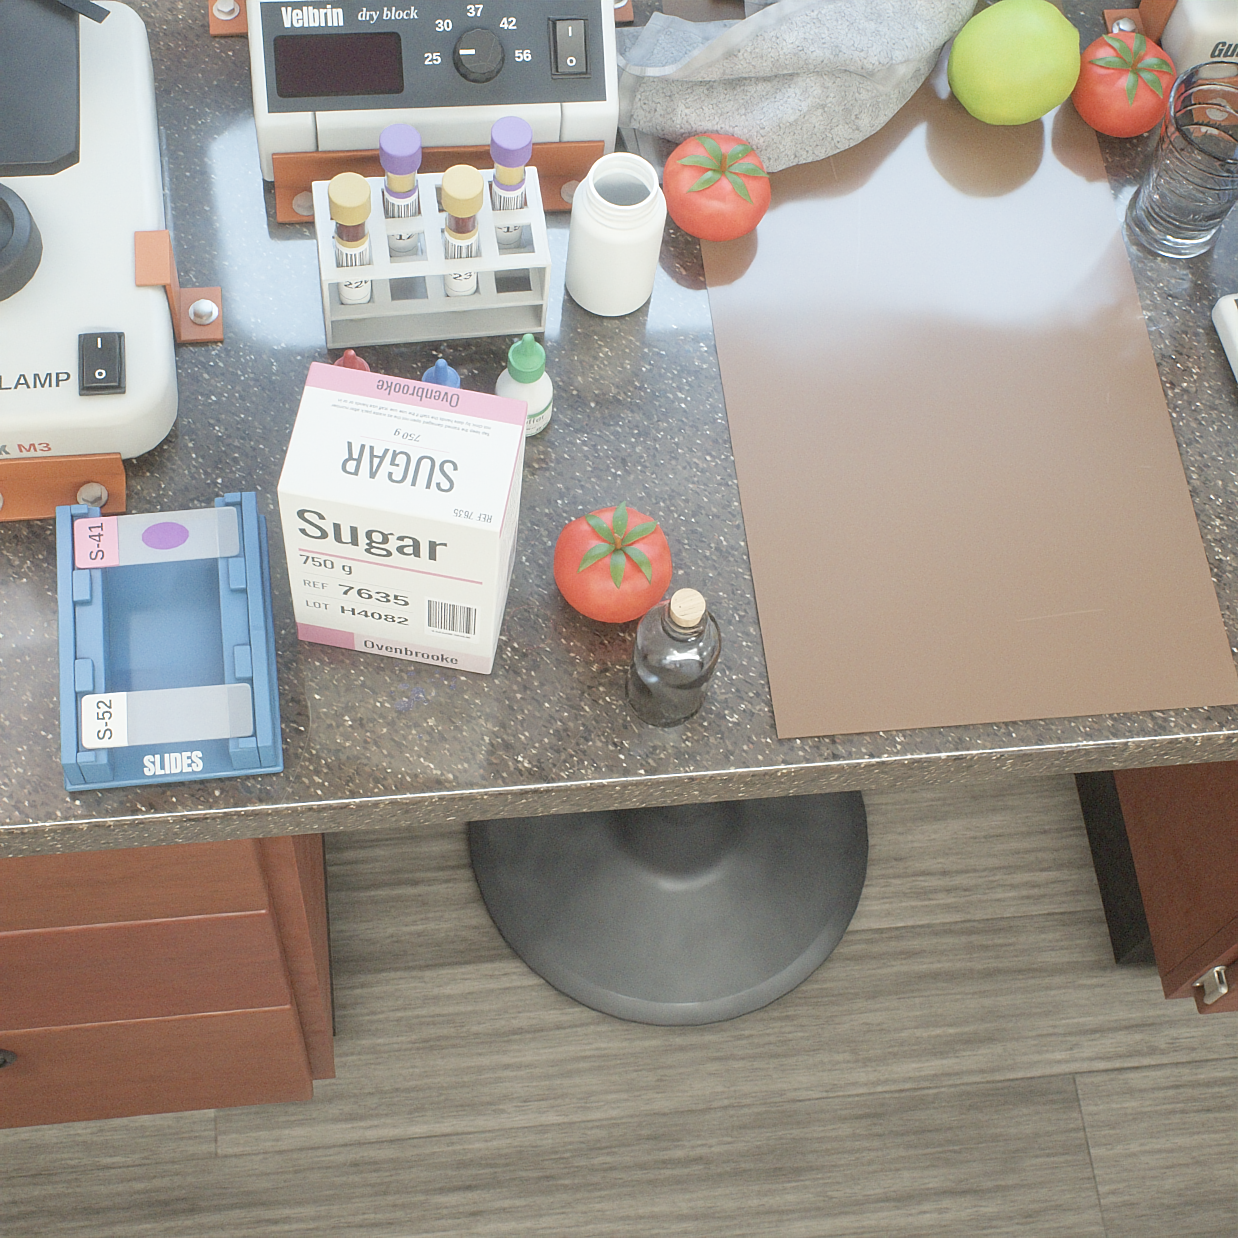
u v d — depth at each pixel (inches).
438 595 35.95
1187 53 45.08
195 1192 68.53
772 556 40.29
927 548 40.66
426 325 41.75
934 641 39.80
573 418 41.29
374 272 39.47
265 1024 56.22
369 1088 70.47
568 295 42.54
